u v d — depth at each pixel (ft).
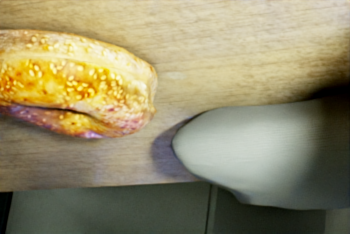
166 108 1.860
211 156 1.750
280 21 1.455
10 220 8.018
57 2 1.473
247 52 1.574
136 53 1.625
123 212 7.489
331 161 1.644
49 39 1.524
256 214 7.629
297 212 8.225
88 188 7.746
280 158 1.685
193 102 1.815
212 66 1.644
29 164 2.319
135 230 7.370
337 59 1.563
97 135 1.717
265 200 1.879
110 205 7.575
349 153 1.608
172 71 1.683
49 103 1.530
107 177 2.357
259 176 1.741
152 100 1.717
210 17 1.467
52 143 2.144
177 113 1.880
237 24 1.480
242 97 1.765
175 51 1.600
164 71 1.687
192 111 1.861
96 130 1.675
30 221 7.896
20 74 1.503
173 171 2.252
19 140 2.148
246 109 1.753
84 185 2.448
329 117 1.623
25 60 1.502
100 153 2.178
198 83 1.723
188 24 1.498
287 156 1.676
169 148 2.093
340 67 1.592
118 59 1.558
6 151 2.237
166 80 1.725
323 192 1.783
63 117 1.666
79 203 7.729
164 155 2.143
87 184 2.436
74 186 2.466
